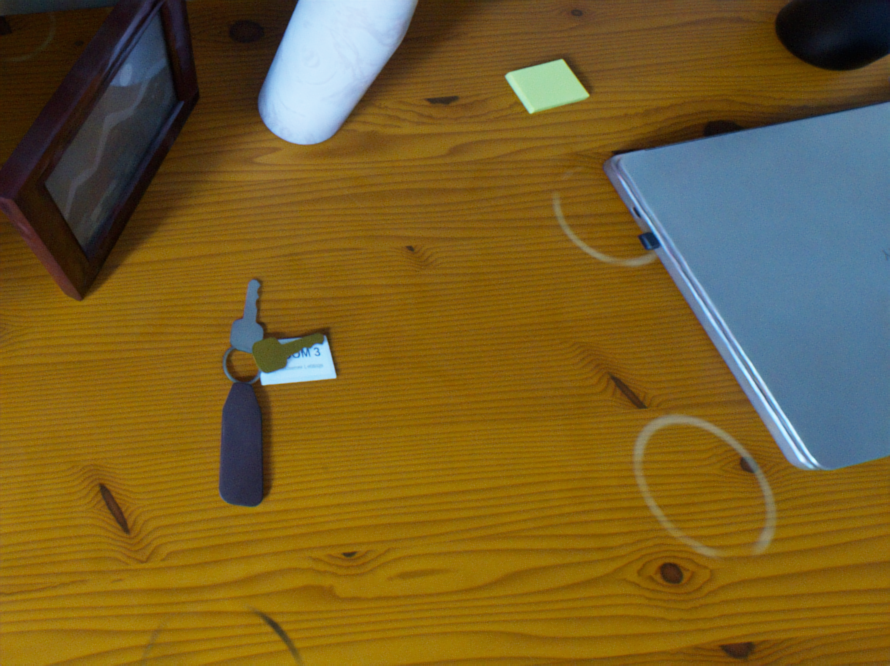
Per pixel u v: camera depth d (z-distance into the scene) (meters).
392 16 0.368
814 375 0.405
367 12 0.367
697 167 0.471
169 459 0.408
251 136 0.512
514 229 0.472
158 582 0.379
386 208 0.482
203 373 0.431
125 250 0.471
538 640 0.362
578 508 0.391
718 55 0.537
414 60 0.541
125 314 0.450
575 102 0.520
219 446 0.411
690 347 0.432
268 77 0.488
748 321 0.421
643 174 0.470
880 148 0.475
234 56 0.547
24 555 0.386
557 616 0.367
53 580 0.380
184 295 0.455
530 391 0.421
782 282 0.432
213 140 0.511
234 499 0.393
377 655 0.361
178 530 0.390
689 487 0.394
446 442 0.409
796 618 0.364
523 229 0.472
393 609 0.370
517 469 0.401
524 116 0.515
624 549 0.381
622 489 0.395
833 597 0.368
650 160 0.475
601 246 0.465
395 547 0.384
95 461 0.408
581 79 0.529
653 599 0.369
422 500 0.394
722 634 0.362
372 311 0.447
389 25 0.374
